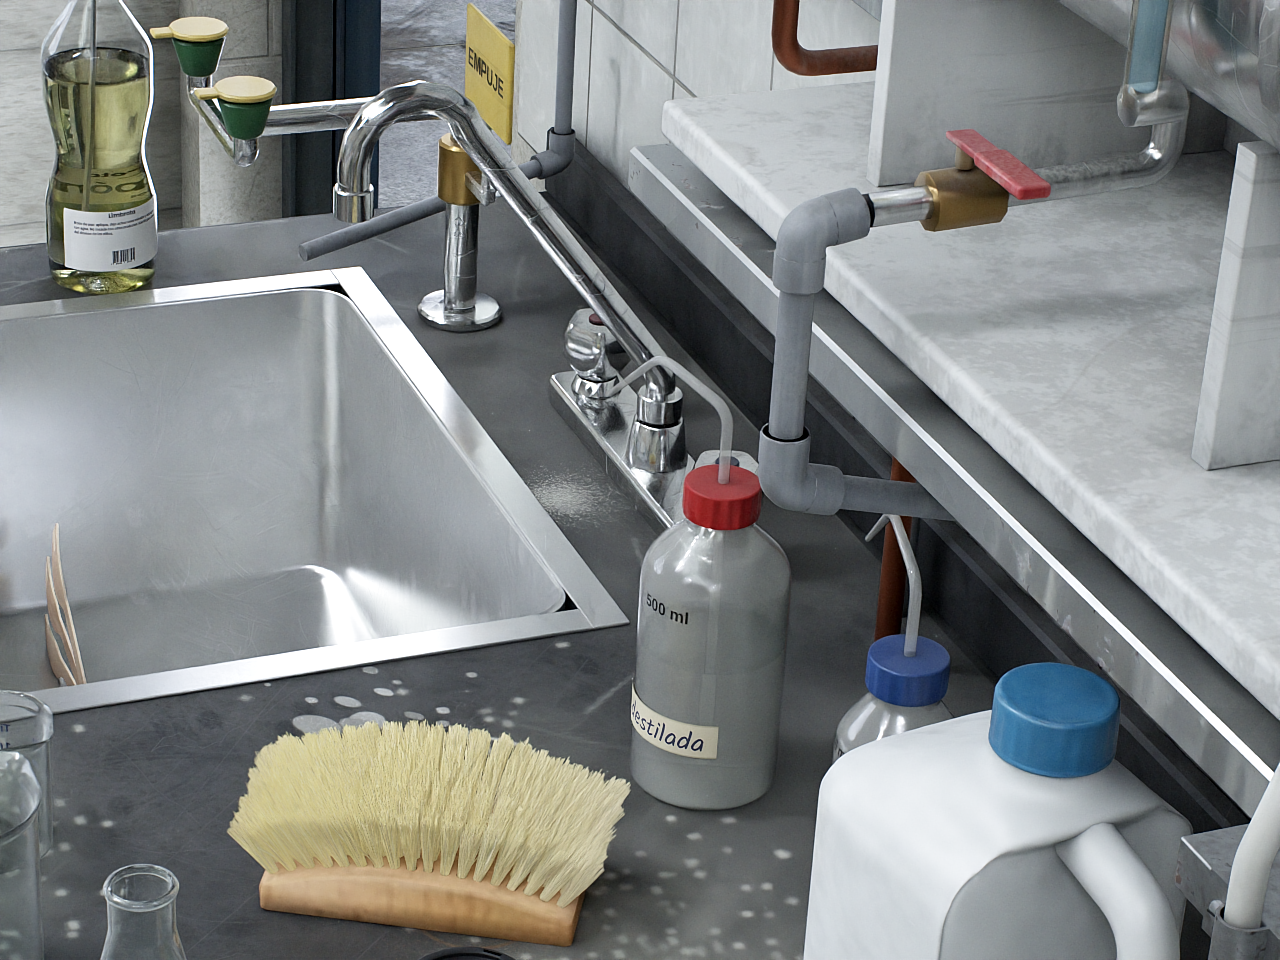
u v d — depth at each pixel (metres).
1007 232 1.287
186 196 3.442
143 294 2.068
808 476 1.235
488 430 1.922
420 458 1.968
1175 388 1.163
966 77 1.315
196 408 2.101
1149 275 1.255
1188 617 1.030
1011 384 1.158
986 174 1.203
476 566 1.888
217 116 1.937
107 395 2.072
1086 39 1.329
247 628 2.116
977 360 1.175
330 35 3.316
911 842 1.165
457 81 5.009
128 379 2.072
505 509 1.830
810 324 1.203
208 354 2.086
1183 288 1.246
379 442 2.050
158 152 3.428
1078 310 1.221
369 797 1.457
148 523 2.127
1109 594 1.082
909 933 1.166
